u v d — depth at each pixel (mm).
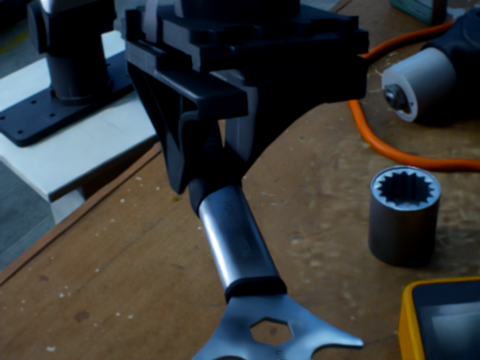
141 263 524
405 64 617
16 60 2708
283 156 612
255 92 384
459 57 614
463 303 425
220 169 392
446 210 549
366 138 616
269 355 285
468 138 618
